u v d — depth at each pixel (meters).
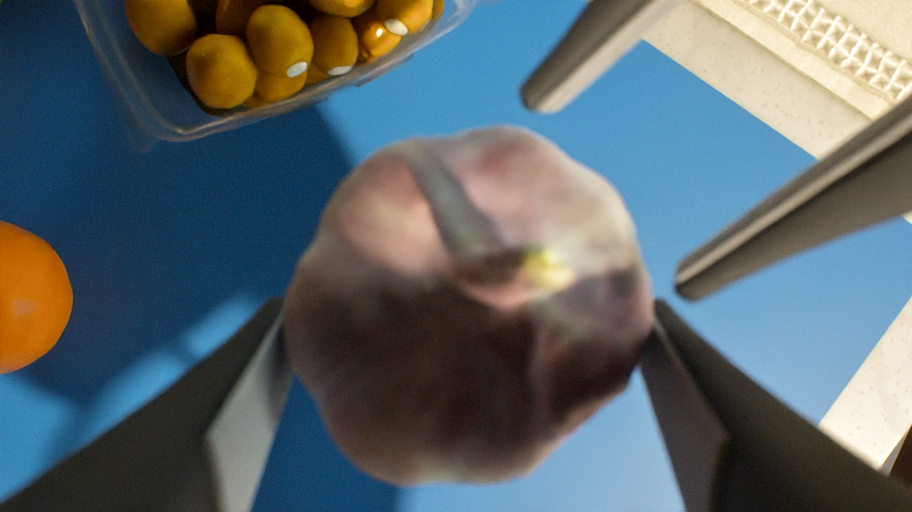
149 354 0.321
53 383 0.323
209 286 0.320
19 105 0.326
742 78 0.312
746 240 0.094
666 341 0.109
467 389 0.096
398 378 0.097
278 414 0.113
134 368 0.321
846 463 0.078
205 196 0.321
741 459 0.082
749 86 0.312
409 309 0.095
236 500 0.092
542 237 0.098
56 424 0.322
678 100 0.311
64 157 0.325
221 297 0.320
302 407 0.317
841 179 0.087
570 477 0.310
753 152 0.309
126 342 0.321
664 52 0.314
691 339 0.108
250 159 0.320
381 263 0.097
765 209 0.094
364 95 0.318
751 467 0.080
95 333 0.322
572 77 0.097
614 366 0.102
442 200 0.099
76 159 0.324
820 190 0.089
